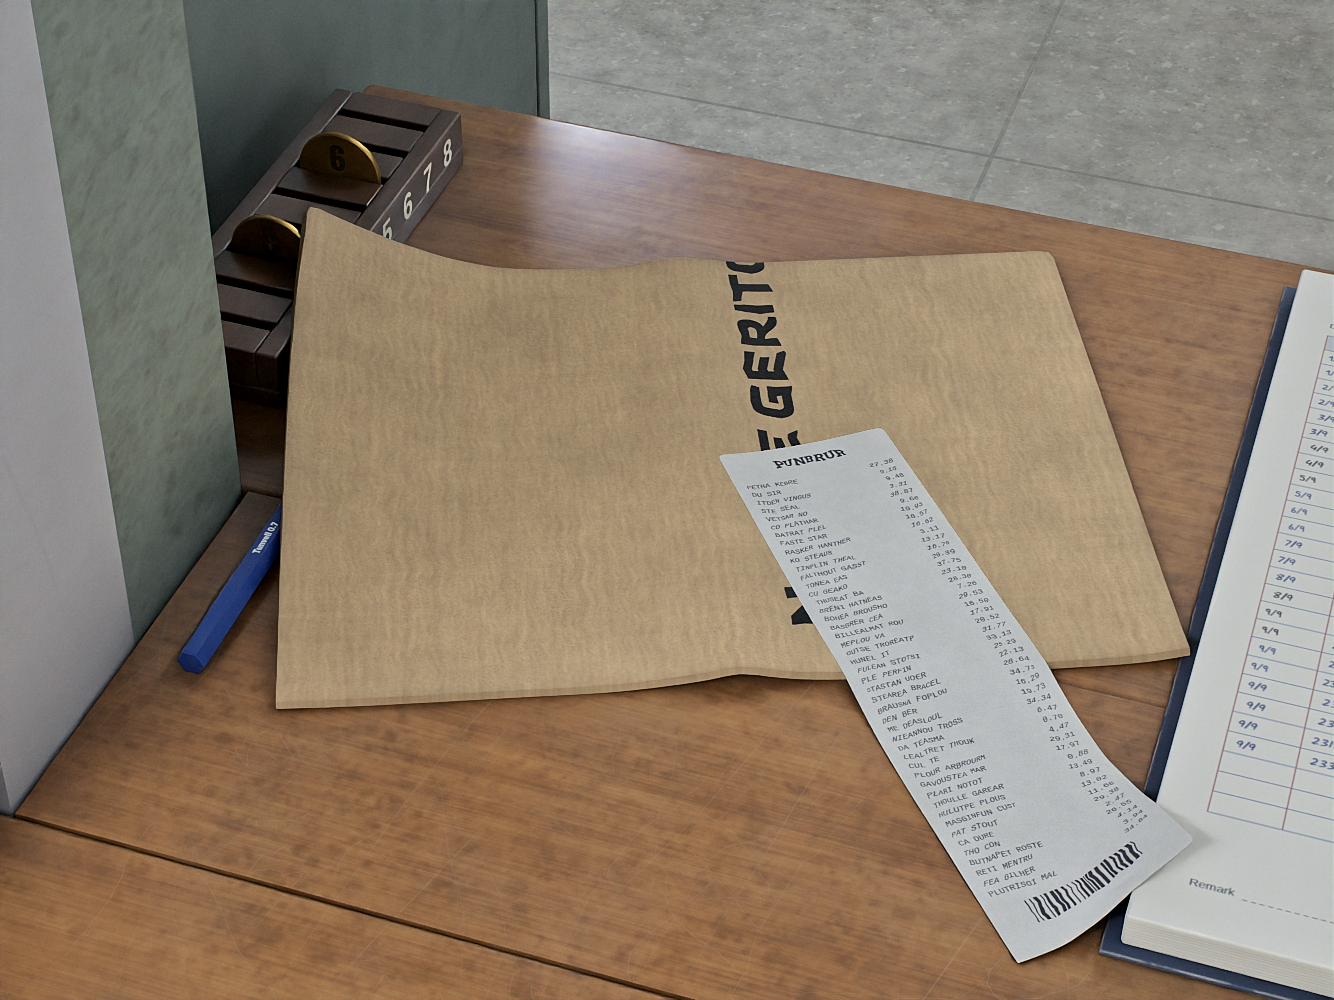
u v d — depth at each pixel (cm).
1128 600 82.9
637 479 86.9
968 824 75.9
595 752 77.9
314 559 83.3
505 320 93.4
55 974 71.3
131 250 75.5
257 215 92.3
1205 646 79.8
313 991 71.0
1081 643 81.3
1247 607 81.2
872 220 99.4
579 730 78.6
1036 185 272.8
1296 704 78.0
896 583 83.3
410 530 84.7
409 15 113.3
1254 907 71.9
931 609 82.4
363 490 85.7
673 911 73.3
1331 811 74.7
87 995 70.8
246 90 99.4
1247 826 74.2
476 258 97.2
